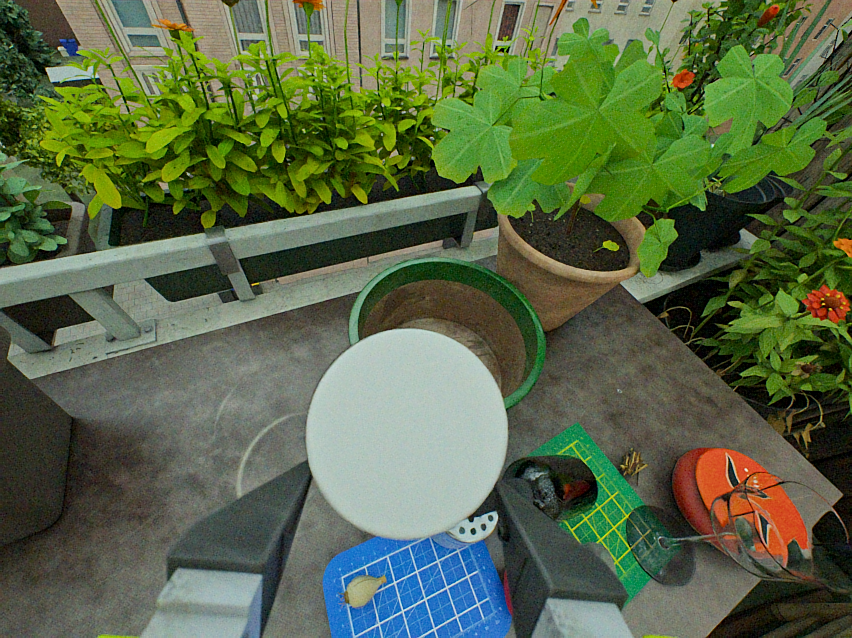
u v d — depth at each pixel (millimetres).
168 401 450
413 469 136
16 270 422
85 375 458
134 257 458
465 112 351
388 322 523
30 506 323
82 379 454
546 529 129
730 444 509
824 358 714
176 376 472
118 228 537
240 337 521
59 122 405
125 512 372
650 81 273
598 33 378
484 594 362
